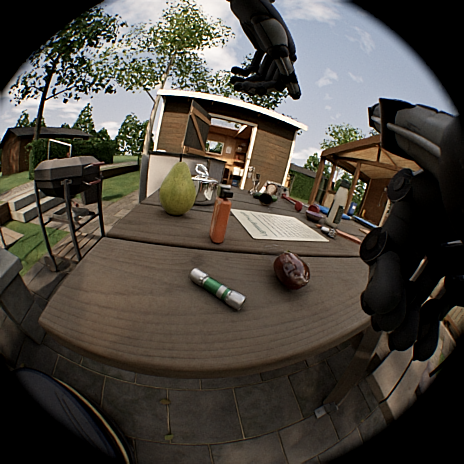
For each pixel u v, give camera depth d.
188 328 0.092
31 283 0.475
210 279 0.128
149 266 0.141
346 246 0.311
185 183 0.246
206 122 2.938
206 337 0.088
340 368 0.499
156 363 0.063
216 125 4.842
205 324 0.098
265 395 0.419
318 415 0.247
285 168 3.952
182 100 2.849
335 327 0.102
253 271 0.170
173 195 0.242
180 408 0.319
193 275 0.131
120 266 0.129
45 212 1.322
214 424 0.266
